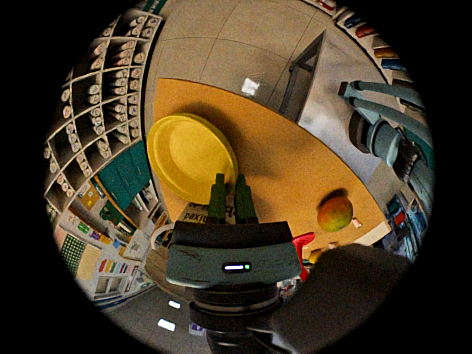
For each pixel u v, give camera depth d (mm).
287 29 298
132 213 1563
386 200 885
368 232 258
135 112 774
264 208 228
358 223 206
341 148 277
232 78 667
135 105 723
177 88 113
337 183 153
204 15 244
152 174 1637
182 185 182
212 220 90
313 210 206
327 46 101
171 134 147
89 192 560
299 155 142
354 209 182
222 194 118
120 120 621
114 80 343
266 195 203
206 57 561
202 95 117
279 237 74
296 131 124
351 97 113
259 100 745
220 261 56
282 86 637
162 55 509
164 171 164
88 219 484
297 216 228
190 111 133
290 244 69
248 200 115
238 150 158
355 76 120
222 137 108
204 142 150
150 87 734
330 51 108
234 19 295
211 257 57
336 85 170
